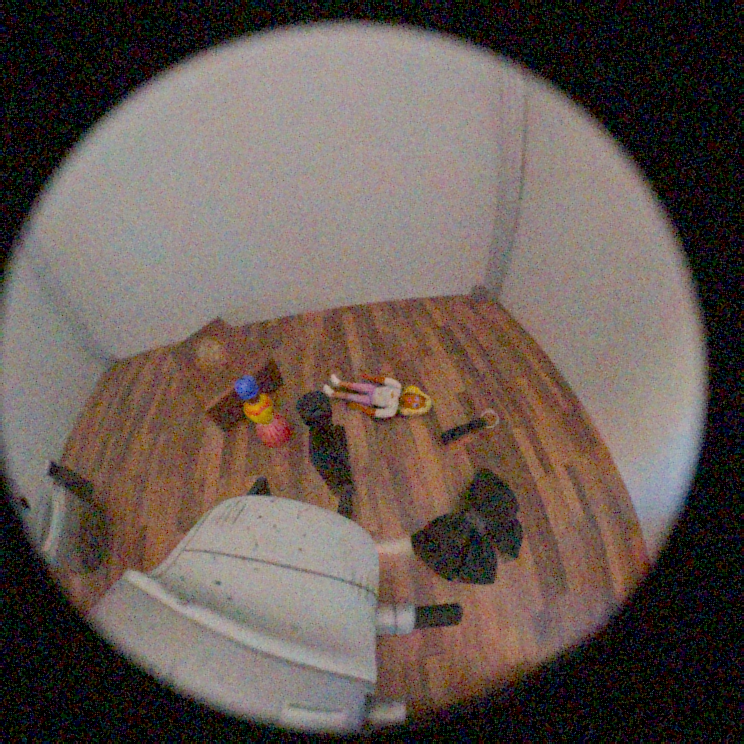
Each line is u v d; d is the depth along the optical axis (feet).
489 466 0.773
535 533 0.560
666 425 0.348
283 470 0.853
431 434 0.901
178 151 0.650
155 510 0.718
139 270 1.078
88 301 1.071
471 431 0.885
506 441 0.828
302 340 1.369
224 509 0.225
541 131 0.508
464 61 0.369
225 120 0.604
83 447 0.925
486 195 1.033
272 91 0.536
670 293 0.278
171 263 1.120
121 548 0.564
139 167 0.621
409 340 1.287
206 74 0.352
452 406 0.977
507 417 0.901
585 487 0.605
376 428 0.947
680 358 0.279
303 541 0.189
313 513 0.231
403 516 0.703
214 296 1.362
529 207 0.902
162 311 1.342
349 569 0.176
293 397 1.091
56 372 0.928
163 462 0.881
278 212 1.060
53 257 0.694
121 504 0.712
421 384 1.075
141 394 1.206
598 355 0.733
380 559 0.612
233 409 0.965
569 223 0.683
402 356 1.208
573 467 0.679
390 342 1.288
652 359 0.422
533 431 0.833
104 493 0.736
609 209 0.423
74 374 1.123
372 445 0.898
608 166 0.304
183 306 1.359
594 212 0.509
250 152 0.777
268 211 1.045
